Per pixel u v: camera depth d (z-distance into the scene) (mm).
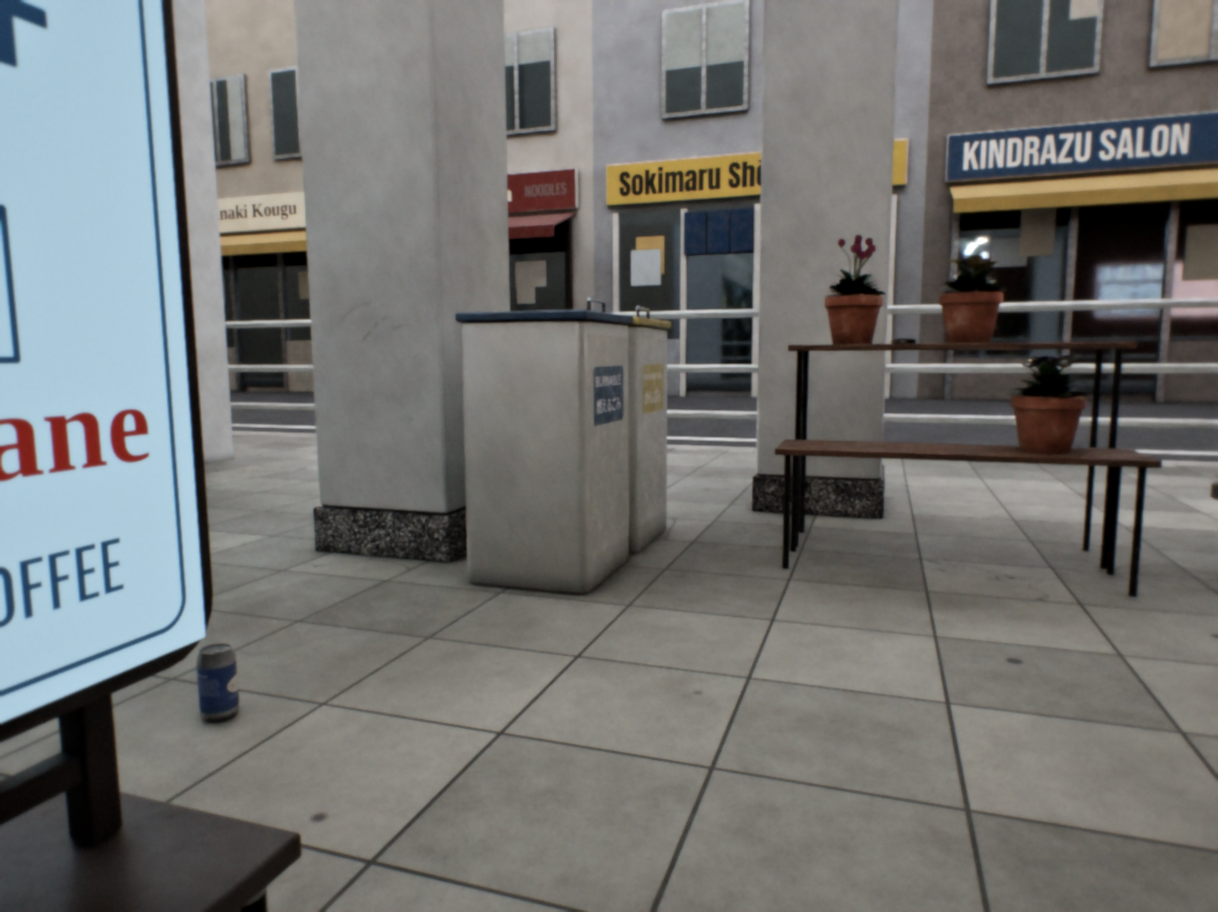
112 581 600
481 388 1767
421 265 1966
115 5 587
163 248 633
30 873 643
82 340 571
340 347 2071
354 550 2120
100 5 576
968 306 1996
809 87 2464
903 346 2016
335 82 1984
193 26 3814
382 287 2009
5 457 524
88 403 577
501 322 1734
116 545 603
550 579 1767
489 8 2147
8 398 524
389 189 1970
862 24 2395
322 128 2012
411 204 1955
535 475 1749
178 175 648
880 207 2438
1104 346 1873
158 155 626
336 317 2064
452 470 2044
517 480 1765
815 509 2599
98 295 582
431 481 2029
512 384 1741
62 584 564
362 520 2100
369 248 2008
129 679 621
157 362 631
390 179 1966
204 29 3875
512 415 1750
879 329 2480
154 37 619
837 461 2568
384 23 1922
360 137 1979
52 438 553
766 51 2493
